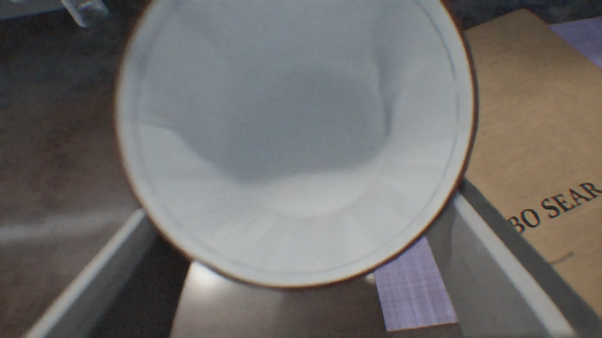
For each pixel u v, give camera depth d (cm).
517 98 28.9
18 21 44.2
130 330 6.7
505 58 31.2
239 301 23.8
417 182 8.8
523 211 24.1
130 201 28.8
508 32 32.8
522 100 28.8
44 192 30.3
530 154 26.2
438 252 8.8
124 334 6.5
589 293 21.1
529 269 5.4
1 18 44.6
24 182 31.1
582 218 23.4
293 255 8.9
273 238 10.0
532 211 24.1
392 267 23.7
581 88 28.7
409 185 9.1
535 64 30.5
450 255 7.9
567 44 31.2
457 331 21.4
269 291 23.9
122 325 6.5
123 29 40.8
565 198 24.2
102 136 32.8
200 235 8.4
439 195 7.4
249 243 9.2
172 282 8.6
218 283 24.6
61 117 34.7
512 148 26.7
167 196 8.6
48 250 27.4
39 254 27.3
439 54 8.0
